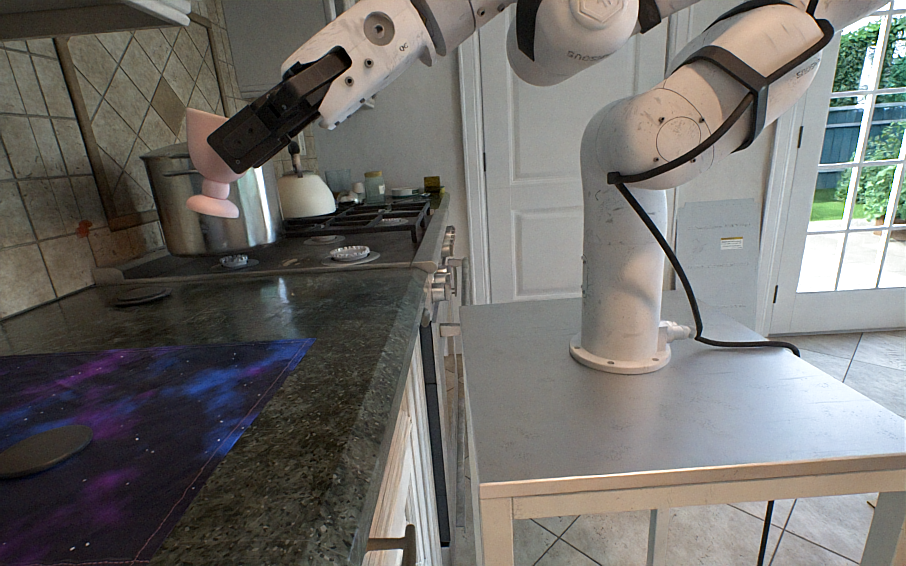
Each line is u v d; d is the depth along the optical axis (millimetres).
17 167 728
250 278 836
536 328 688
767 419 436
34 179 758
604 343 553
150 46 1061
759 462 381
